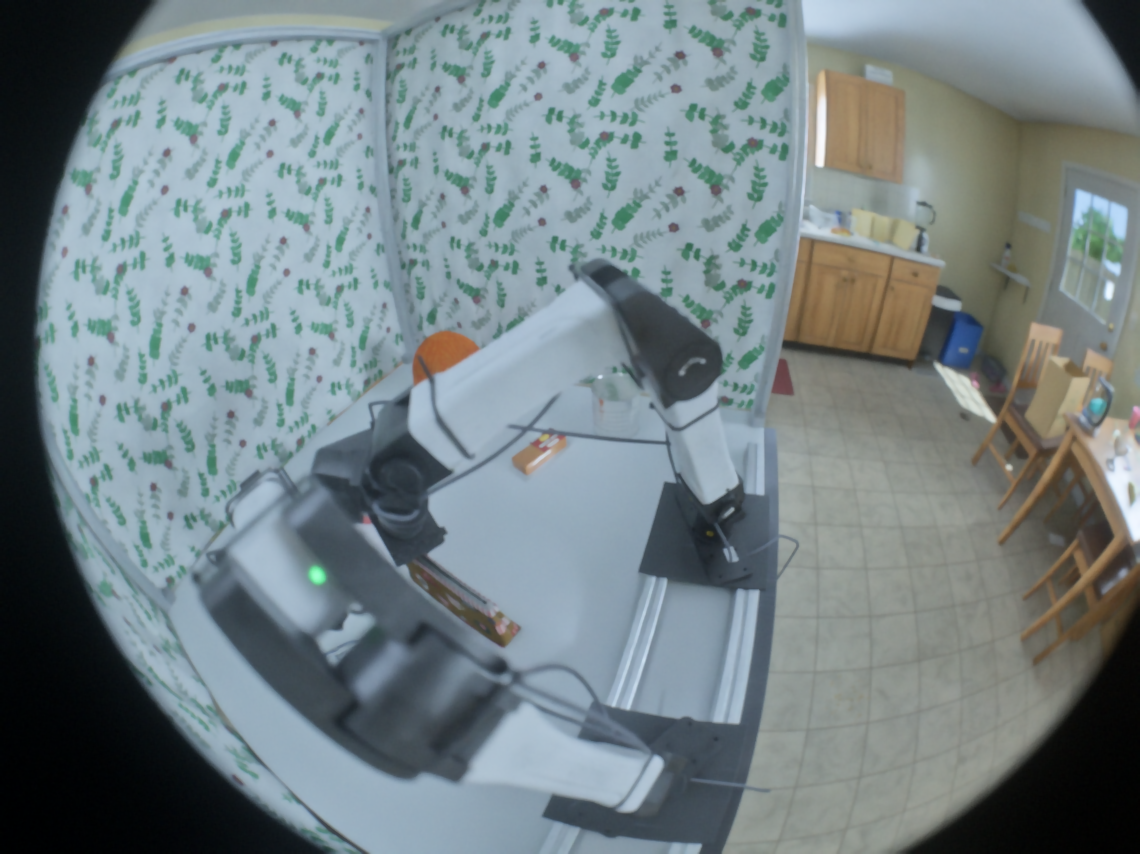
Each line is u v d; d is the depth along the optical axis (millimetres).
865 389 2237
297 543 111
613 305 259
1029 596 629
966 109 1692
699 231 749
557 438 781
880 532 1270
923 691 562
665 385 311
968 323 2458
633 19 563
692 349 305
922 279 2076
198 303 410
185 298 373
